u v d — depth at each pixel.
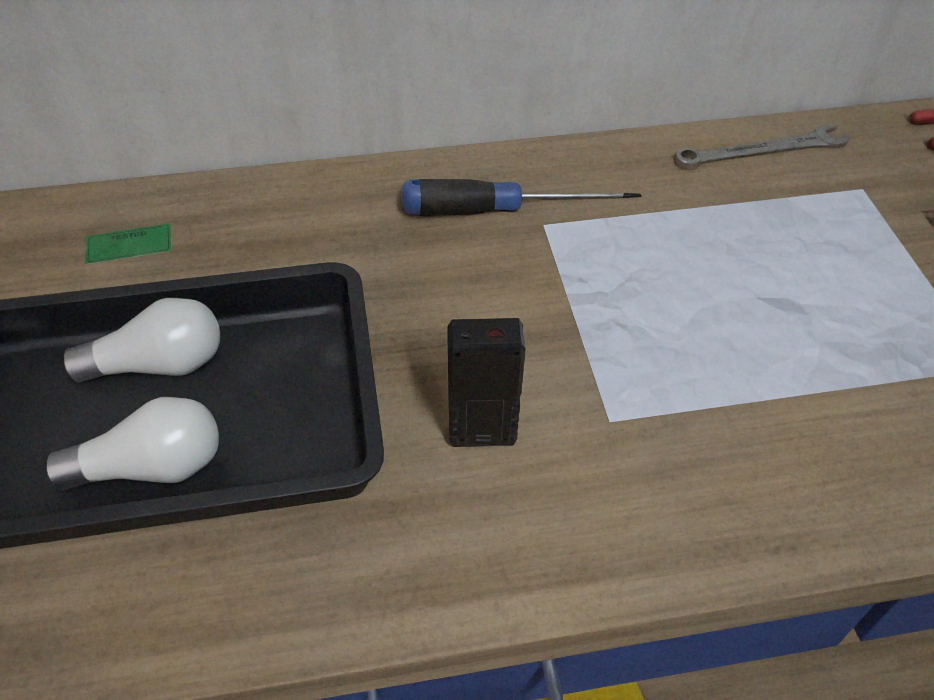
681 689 1.145
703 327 0.673
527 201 0.768
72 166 0.772
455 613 0.525
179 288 0.642
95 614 0.522
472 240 0.735
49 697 0.491
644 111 0.834
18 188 0.780
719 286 0.702
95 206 0.758
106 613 0.523
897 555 0.552
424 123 0.801
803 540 0.558
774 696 1.141
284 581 0.537
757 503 0.575
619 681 0.703
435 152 0.811
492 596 0.532
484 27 0.737
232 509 0.553
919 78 0.862
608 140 0.825
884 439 0.609
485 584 0.537
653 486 0.583
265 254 0.722
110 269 0.709
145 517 0.523
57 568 0.541
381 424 0.613
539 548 0.553
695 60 0.800
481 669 0.537
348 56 0.736
